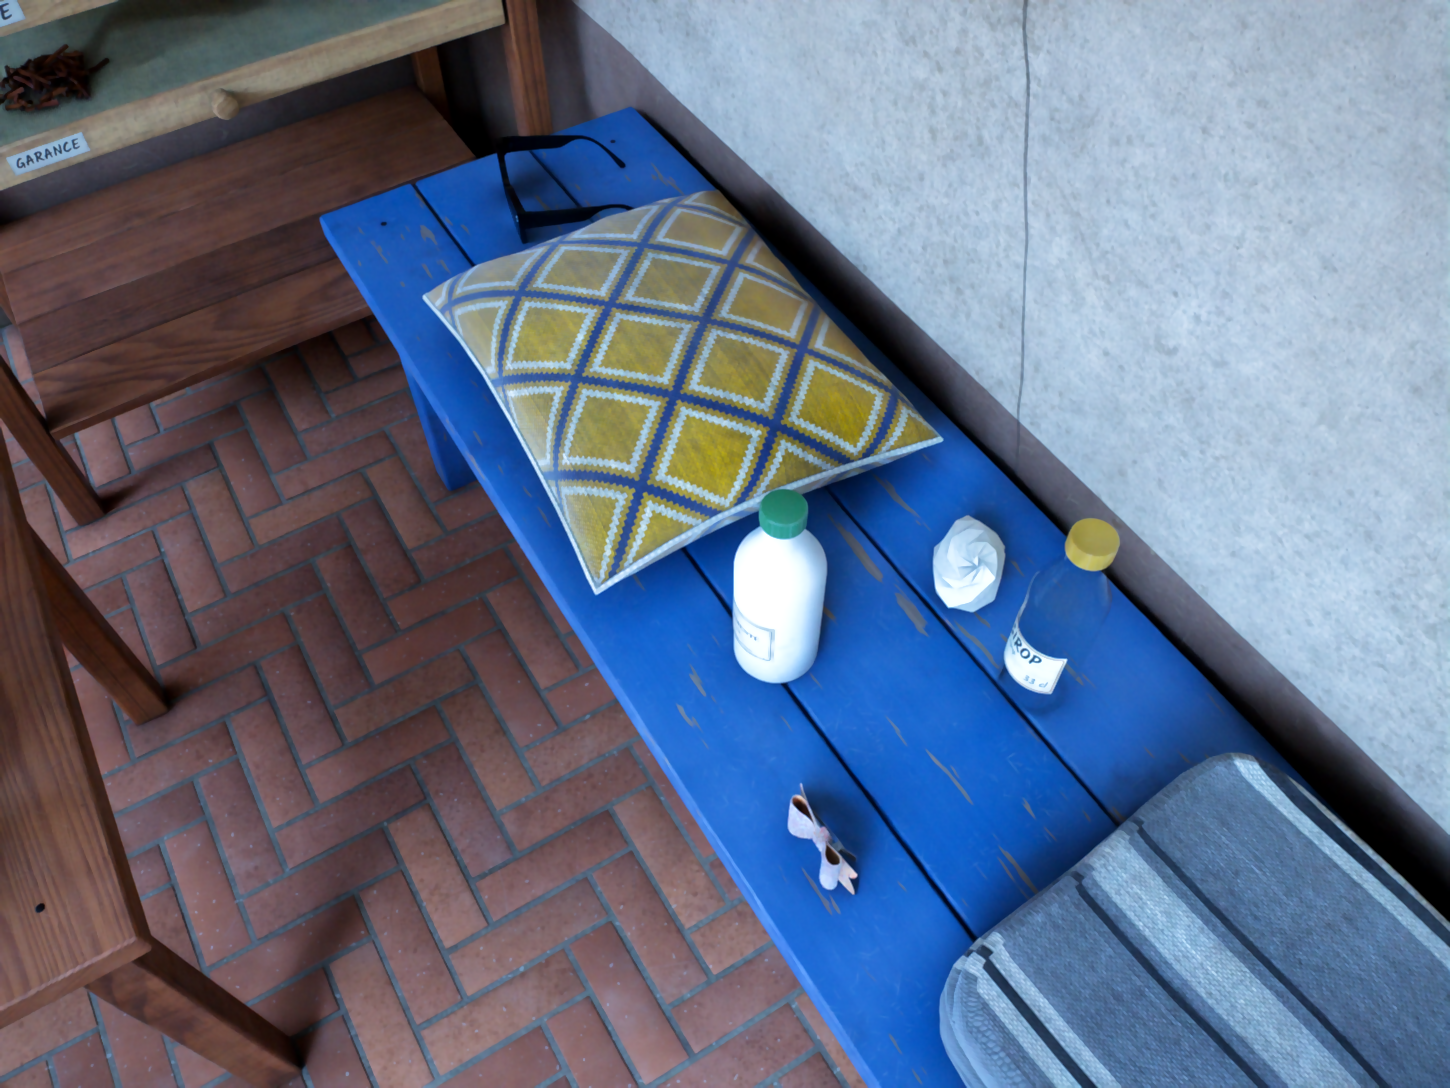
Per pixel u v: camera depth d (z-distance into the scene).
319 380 1.759
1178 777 0.784
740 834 0.840
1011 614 0.956
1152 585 0.955
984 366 1.031
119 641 1.309
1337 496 0.739
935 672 0.922
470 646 1.466
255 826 1.317
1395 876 0.732
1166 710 0.900
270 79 1.295
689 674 0.922
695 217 1.109
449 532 1.579
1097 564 0.751
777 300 1.034
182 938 1.235
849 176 1.087
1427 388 0.645
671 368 0.968
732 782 0.865
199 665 1.449
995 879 0.818
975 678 0.919
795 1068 1.157
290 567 1.544
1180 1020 0.687
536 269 1.060
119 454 1.669
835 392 0.977
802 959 0.784
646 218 1.103
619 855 1.298
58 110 1.297
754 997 1.200
